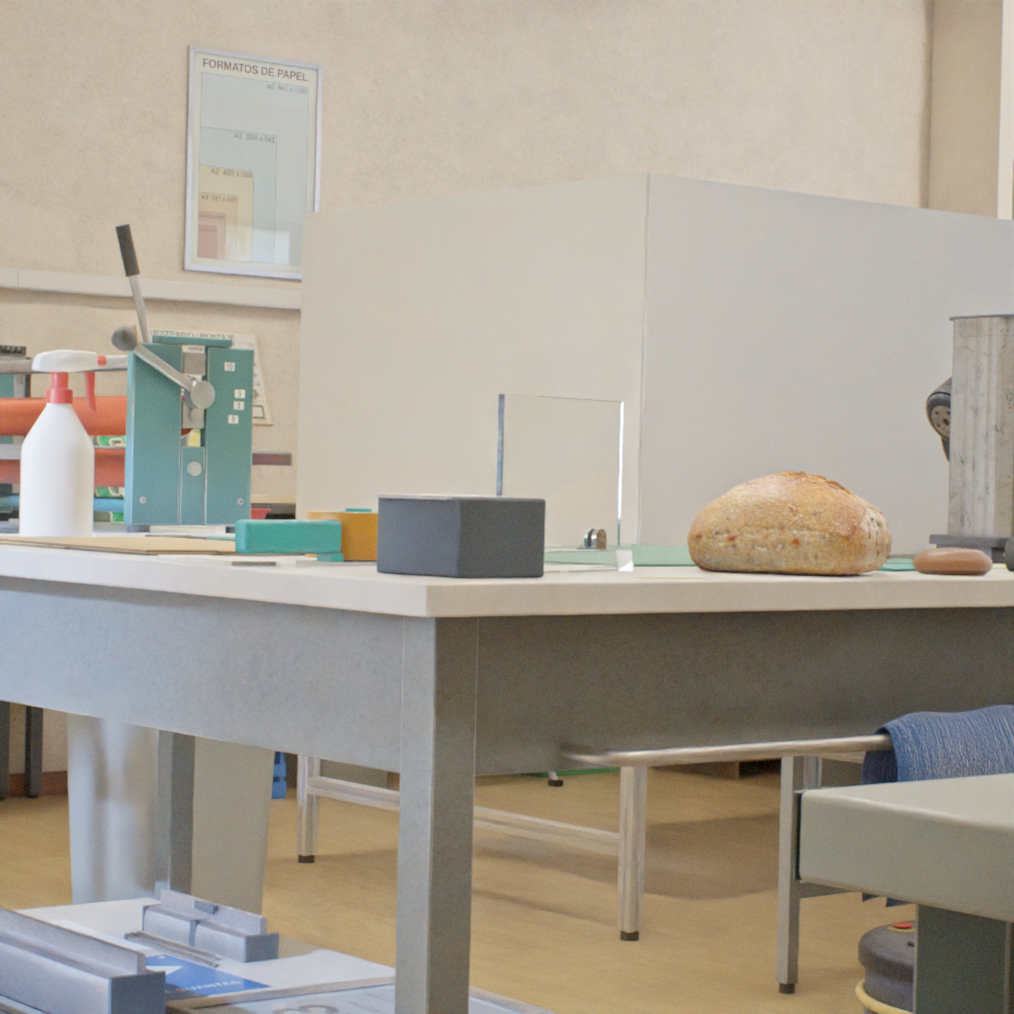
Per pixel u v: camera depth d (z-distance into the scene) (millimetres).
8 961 3561
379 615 2309
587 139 8812
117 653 2688
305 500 6320
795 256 5614
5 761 7388
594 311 5458
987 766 2534
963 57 9783
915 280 5867
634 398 5353
